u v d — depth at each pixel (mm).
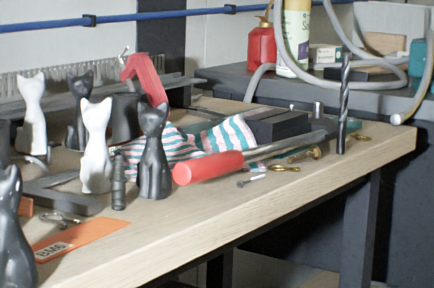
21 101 1309
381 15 2280
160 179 1029
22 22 1501
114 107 1283
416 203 1753
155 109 1020
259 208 1063
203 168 1012
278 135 1278
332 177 1236
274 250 1953
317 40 2493
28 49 1524
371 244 1554
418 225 1758
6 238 720
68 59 1617
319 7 2474
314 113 1415
